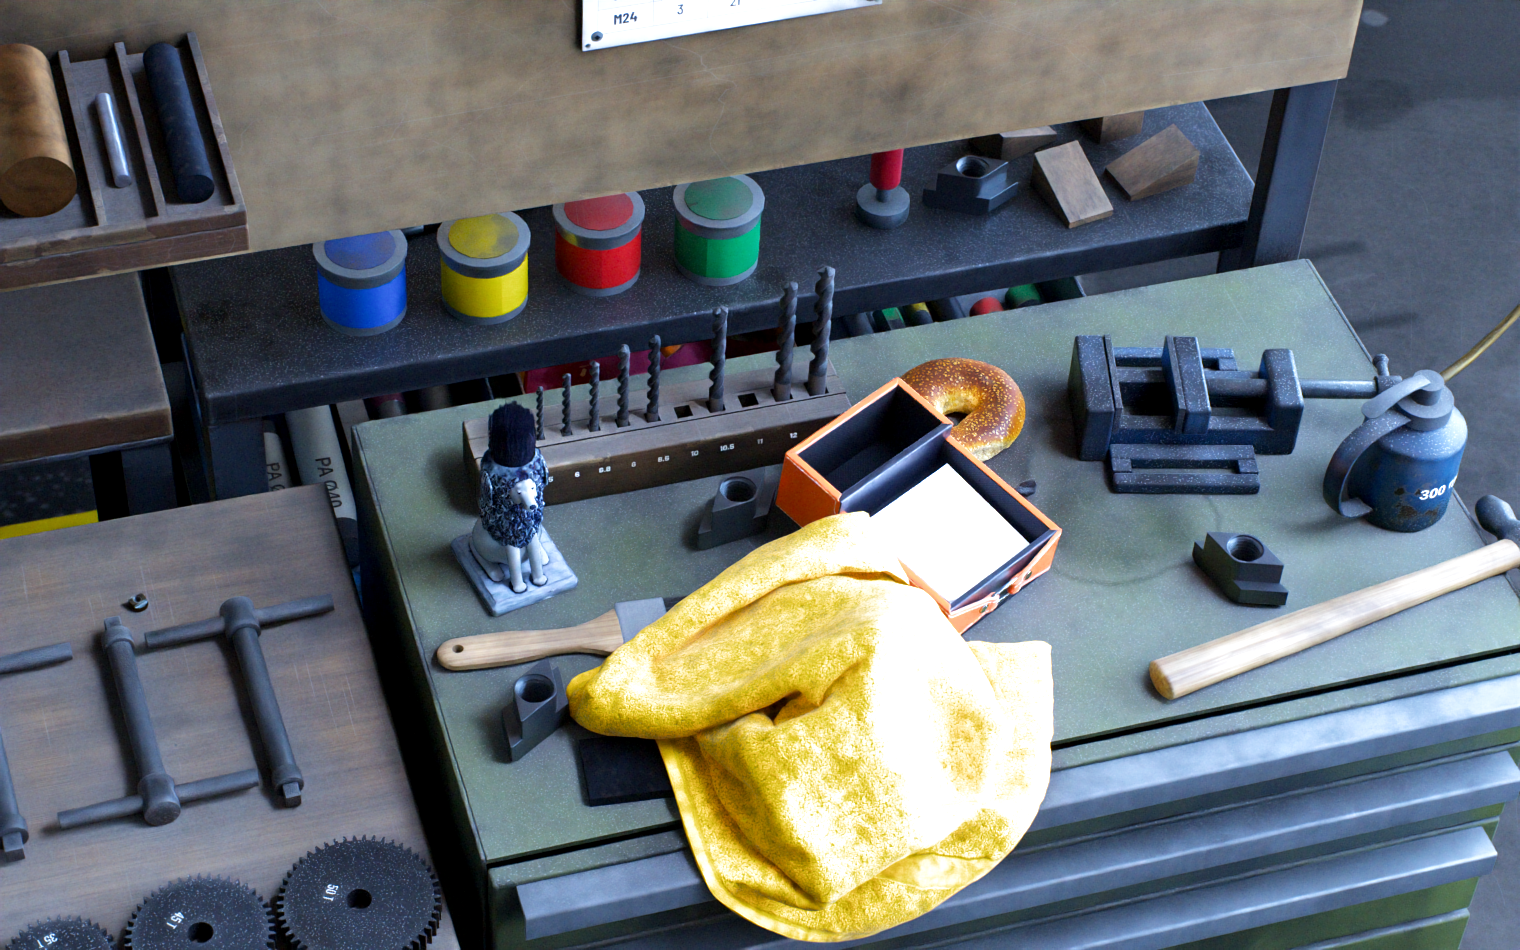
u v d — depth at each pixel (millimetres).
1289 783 2136
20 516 3318
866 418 2166
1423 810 2162
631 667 2025
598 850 1978
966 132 2212
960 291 2394
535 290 2338
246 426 2276
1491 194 3806
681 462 2188
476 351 2290
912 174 2453
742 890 1979
